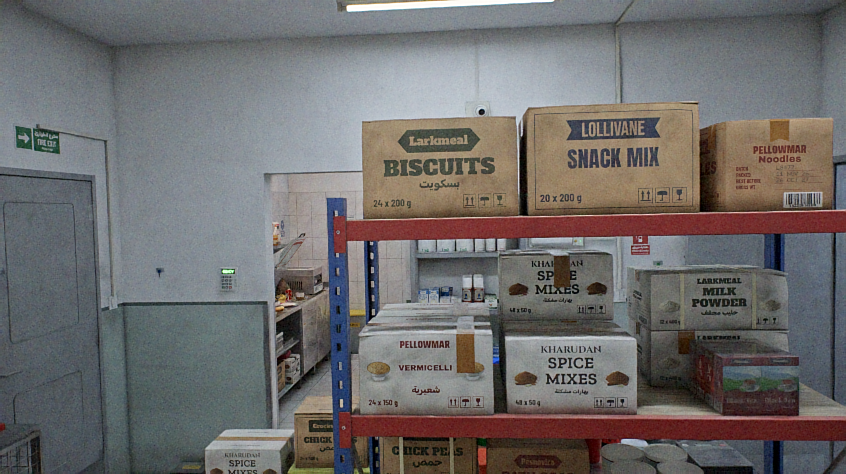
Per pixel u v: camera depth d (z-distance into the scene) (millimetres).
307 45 4010
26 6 3316
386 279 7959
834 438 1489
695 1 3468
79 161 3760
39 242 3401
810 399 1645
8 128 3189
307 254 8031
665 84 3835
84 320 3780
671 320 1775
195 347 4170
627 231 1507
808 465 3736
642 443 2450
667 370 1785
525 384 1572
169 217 4143
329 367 7059
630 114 1608
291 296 6371
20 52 3283
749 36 3780
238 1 3309
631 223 1506
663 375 1787
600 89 3869
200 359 4171
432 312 1895
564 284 1809
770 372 1519
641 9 3589
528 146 1635
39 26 3432
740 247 3682
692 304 1768
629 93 3855
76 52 3749
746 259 3685
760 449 3736
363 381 1589
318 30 3865
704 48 3805
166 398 4205
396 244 7927
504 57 3909
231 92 4067
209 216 4119
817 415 1521
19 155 3263
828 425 1489
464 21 3745
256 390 4149
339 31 3896
